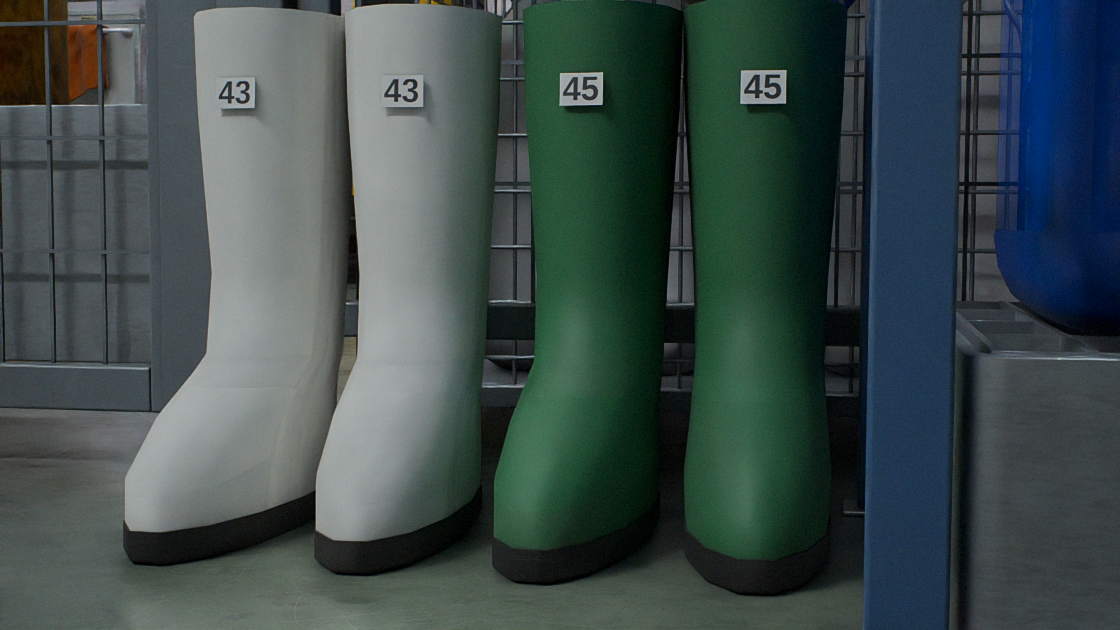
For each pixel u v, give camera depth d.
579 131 1.038
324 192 1.118
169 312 1.303
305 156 1.100
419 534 0.975
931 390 0.714
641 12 1.037
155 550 0.963
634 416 1.018
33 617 0.843
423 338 1.066
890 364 0.717
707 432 0.972
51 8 2.069
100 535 1.056
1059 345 0.811
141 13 4.626
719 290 1.042
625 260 1.053
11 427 1.581
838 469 1.342
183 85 1.286
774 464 0.922
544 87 1.051
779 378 1.007
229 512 1.001
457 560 0.985
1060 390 0.703
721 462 0.938
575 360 1.039
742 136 1.018
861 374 1.134
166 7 1.284
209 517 0.985
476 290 1.108
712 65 1.028
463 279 1.094
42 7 2.050
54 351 1.352
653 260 1.072
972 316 1.028
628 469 0.990
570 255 1.051
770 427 0.951
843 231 1.413
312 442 1.103
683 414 1.704
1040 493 0.708
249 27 1.073
